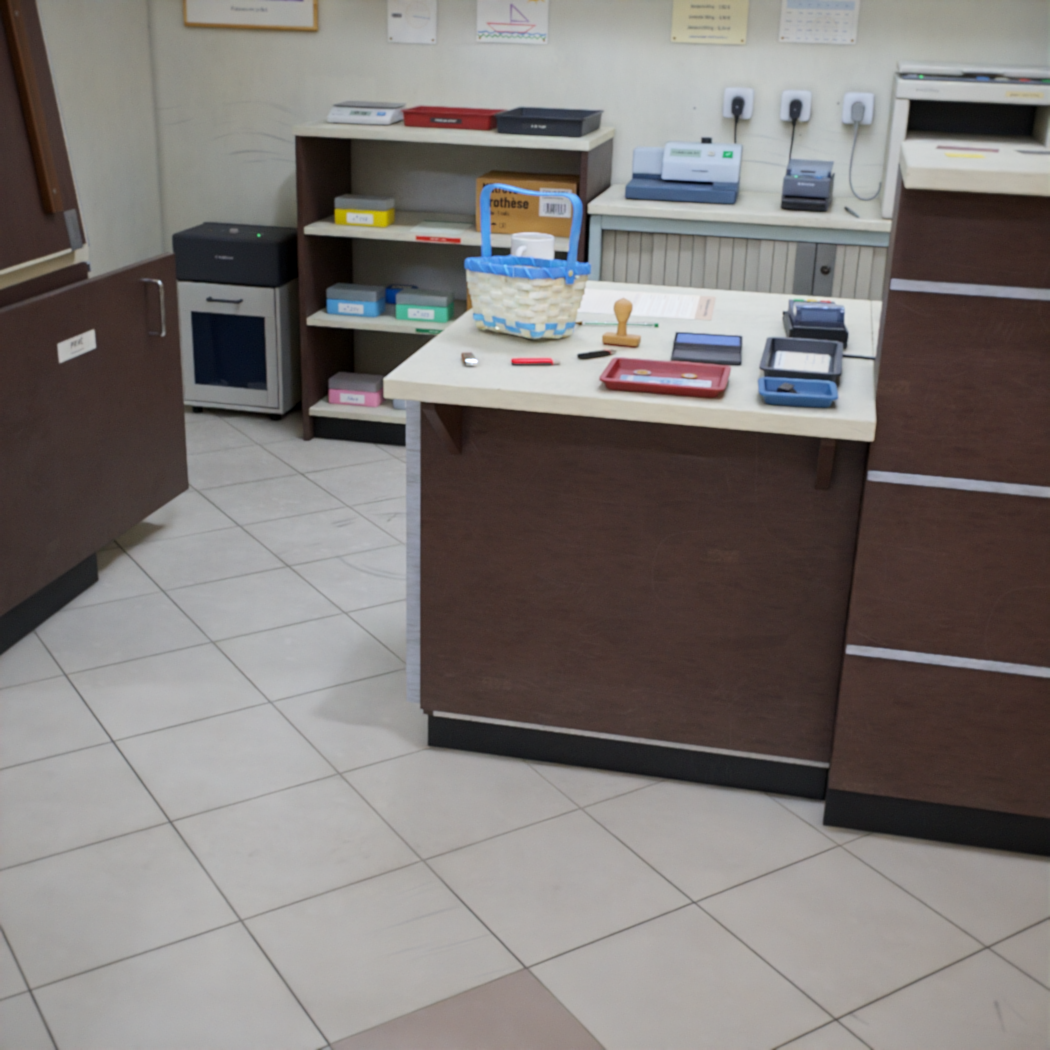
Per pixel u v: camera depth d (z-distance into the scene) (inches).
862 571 83.12
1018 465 79.03
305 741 99.91
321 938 79.40
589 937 80.17
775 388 80.13
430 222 161.62
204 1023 72.67
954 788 86.65
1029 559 80.73
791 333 90.52
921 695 85.01
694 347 88.53
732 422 77.24
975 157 74.56
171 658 111.47
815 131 156.99
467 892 83.82
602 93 160.49
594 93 160.68
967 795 86.62
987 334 76.94
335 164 163.99
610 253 150.72
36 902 81.72
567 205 153.22
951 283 76.29
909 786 87.25
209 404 172.63
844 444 83.94
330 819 90.70
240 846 87.59
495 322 90.63
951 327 77.22
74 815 90.28
